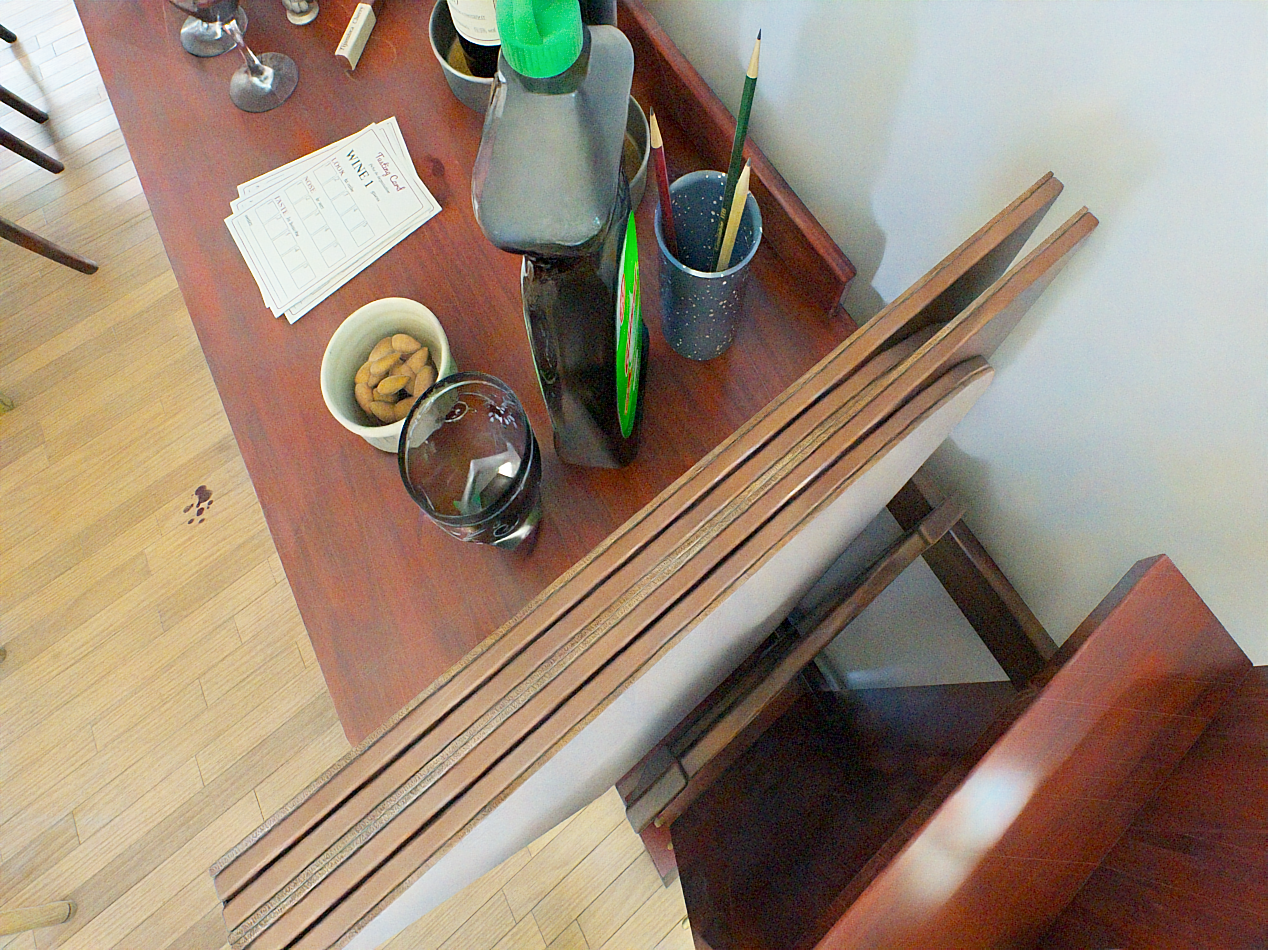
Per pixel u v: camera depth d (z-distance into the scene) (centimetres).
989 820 24.4
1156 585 27.5
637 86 54.5
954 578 47.9
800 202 44.6
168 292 141.7
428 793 17.8
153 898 102.5
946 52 33.5
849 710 70.8
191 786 108.0
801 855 47.1
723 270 36.5
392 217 49.2
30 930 100.8
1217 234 26.3
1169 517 34.6
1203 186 26.0
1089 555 41.2
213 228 49.0
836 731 67.7
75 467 127.4
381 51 55.6
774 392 44.6
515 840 33.2
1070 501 40.5
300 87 54.1
